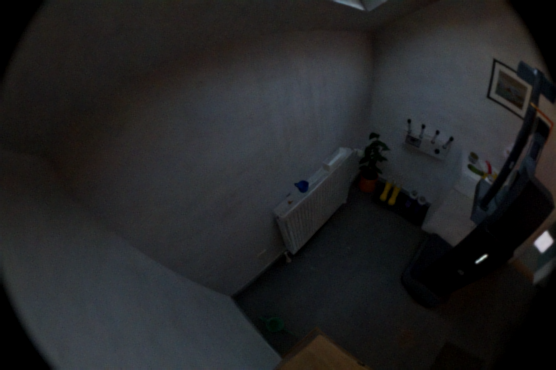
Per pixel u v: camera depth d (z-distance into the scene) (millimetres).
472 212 474
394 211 1553
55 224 174
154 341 257
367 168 1684
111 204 421
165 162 521
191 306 612
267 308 1181
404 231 1371
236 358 495
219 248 900
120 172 416
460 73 606
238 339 687
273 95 701
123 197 449
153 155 481
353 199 1800
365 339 822
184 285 723
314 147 1087
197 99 504
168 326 366
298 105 827
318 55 751
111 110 325
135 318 269
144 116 409
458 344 388
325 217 1461
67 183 276
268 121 751
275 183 980
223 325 709
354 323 945
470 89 600
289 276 1360
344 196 1580
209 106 544
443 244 934
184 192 621
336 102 1038
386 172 1757
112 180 402
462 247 497
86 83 193
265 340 947
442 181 1193
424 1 408
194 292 762
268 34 536
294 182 1106
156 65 352
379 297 1034
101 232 372
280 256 1484
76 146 275
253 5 326
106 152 360
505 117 410
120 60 231
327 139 1154
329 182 1180
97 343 100
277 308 1170
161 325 341
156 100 414
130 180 451
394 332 778
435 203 1205
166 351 258
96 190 366
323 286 1234
